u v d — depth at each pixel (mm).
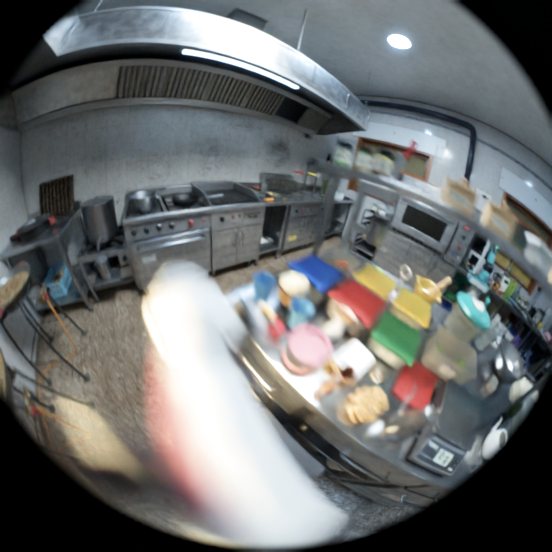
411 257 1951
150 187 1685
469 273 1173
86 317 1011
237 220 1800
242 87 1486
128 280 1437
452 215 296
